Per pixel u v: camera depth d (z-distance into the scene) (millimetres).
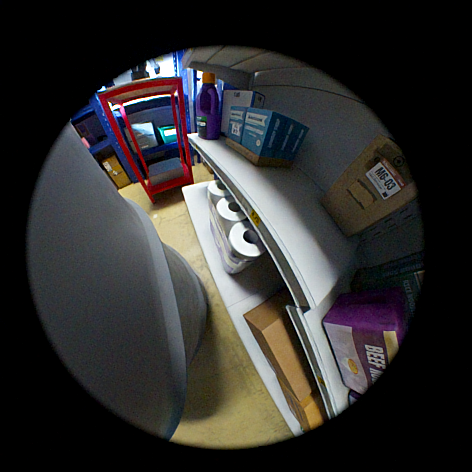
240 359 455
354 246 183
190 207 667
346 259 160
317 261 149
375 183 82
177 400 52
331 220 207
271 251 192
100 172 60
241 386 368
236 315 433
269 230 168
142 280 84
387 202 74
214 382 374
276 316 266
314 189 264
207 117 267
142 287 79
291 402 173
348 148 142
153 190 774
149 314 74
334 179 231
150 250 121
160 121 755
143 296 76
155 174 706
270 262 559
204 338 499
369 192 100
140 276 83
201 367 415
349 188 138
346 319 94
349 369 64
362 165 93
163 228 772
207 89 180
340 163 188
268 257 570
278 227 169
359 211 133
